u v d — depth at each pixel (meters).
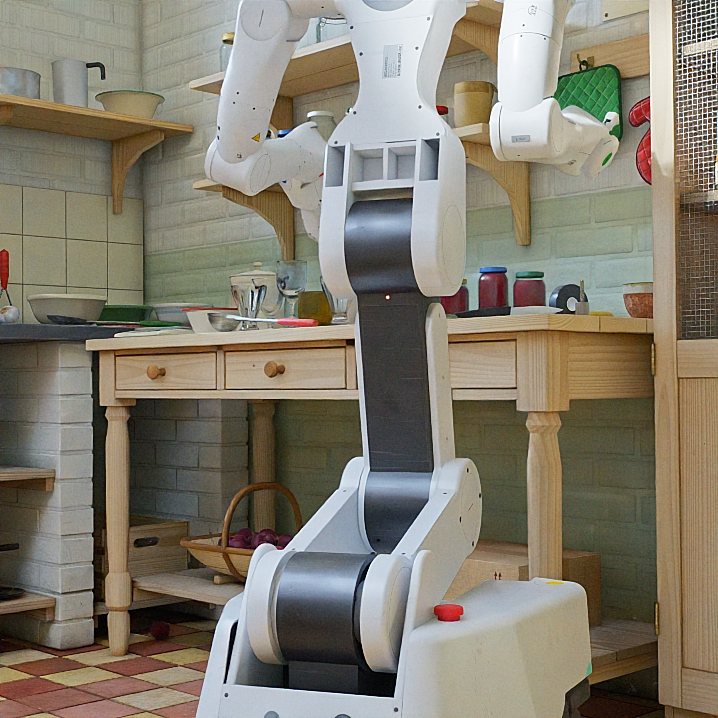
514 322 2.254
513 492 3.044
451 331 2.363
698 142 2.461
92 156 4.063
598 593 2.624
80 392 3.364
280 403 3.673
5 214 3.831
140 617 3.801
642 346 2.471
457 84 2.890
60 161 3.978
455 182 1.963
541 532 2.247
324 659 1.671
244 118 2.123
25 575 3.441
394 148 1.959
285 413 3.657
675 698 2.330
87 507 3.376
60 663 3.174
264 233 3.732
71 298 3.537
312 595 1.659
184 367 3.020
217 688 1.685
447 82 3.210
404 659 1.623
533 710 1.737
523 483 3.025
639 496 2.790
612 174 2.844
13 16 3.875
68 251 3.980
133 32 4.181
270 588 1.685
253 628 1.682
